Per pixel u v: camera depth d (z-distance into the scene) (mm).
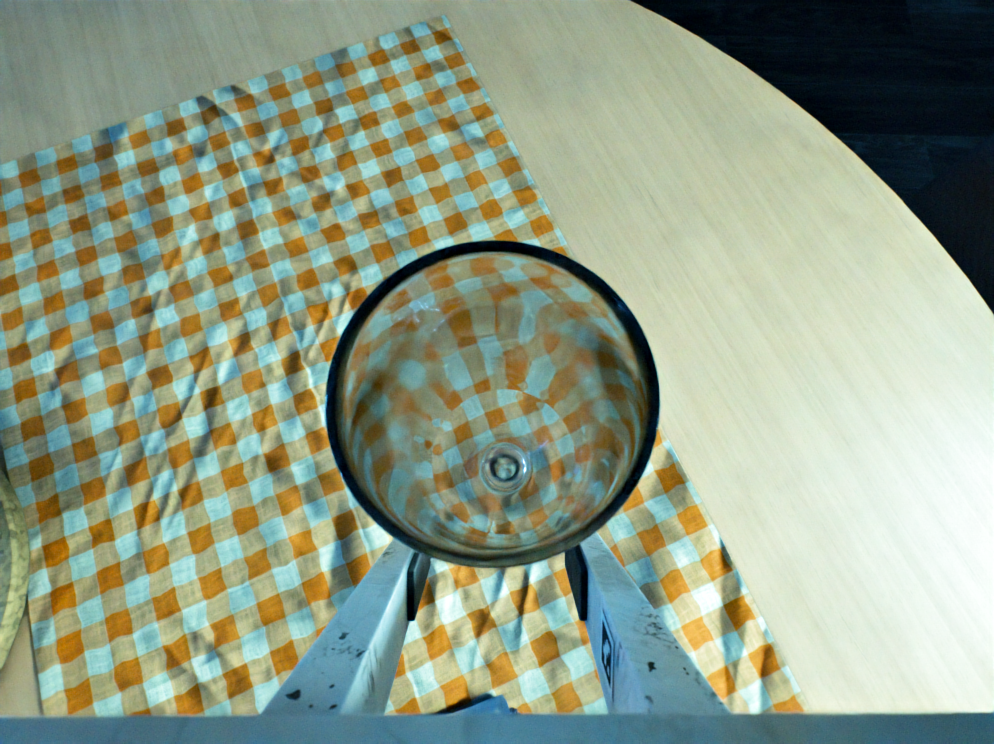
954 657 262
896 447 293
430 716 53
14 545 271
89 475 291
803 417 298
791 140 353
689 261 327
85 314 319
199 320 316
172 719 52
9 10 392
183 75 373
